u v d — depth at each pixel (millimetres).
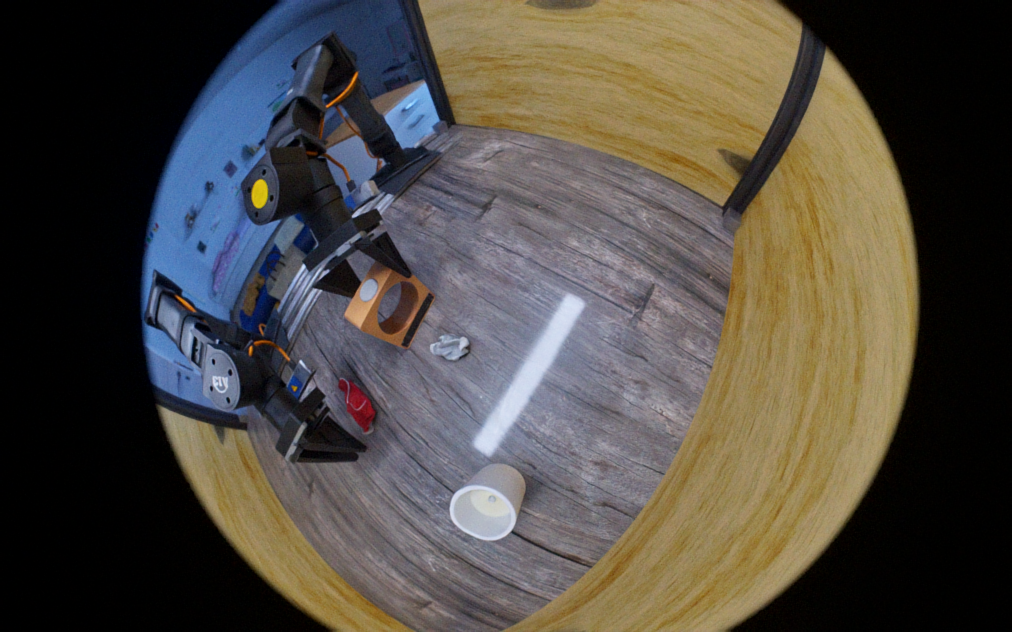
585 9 205
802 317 140
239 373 92
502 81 461
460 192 508
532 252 421
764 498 76
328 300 430
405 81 2495
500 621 128
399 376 351
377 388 345
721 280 366
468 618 128
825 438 50
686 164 420
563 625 86
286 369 369
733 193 380
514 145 571
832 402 60
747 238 334
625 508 240
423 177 555
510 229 447
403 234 475
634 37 226
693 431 261
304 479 256
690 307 353
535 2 217
